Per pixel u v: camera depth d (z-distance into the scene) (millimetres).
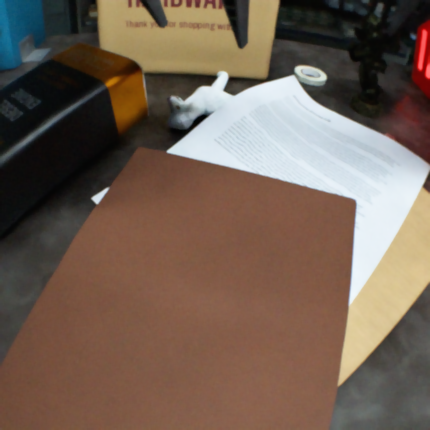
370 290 250
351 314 236
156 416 186
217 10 389
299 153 349
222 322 228
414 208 315
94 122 281
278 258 263
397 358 217
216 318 229
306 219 291
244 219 286
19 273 242
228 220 285
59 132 255
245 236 276
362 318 234
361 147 365
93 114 275
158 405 190
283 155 343
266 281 249
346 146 367
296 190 310
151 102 406
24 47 479
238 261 260
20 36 461
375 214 304
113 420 181
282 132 359
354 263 265
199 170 322
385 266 265
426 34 511
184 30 409
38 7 494
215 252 264
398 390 201
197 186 309
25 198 258
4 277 238
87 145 288
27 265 247
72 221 279
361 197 317
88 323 221
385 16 1973
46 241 264
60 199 294
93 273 247
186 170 321
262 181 315
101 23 396
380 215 304
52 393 187
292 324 228
